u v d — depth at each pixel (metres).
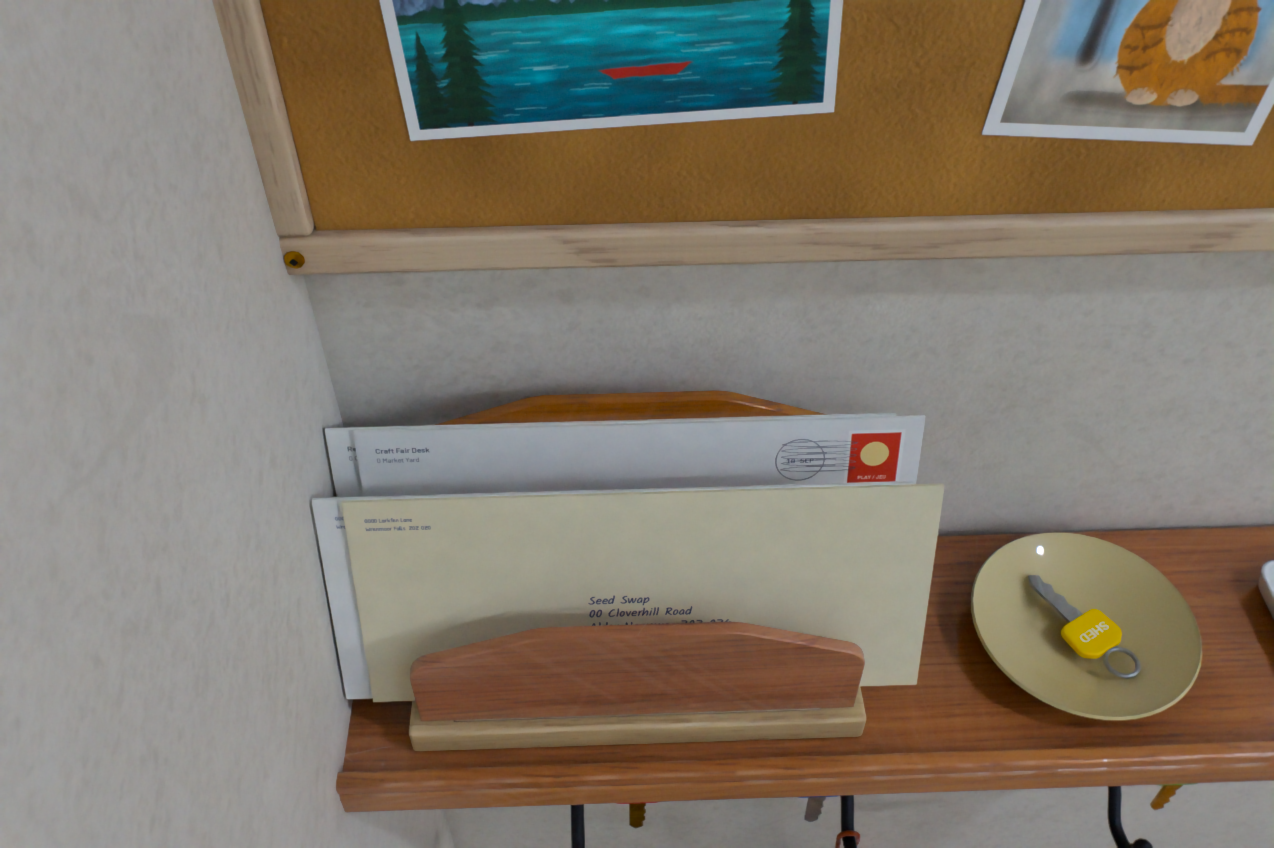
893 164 0.420
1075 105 0.404
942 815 0.842
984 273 0.475
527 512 0.466
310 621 0.460
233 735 0.363
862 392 0.523
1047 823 0.858
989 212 0.437
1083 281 0.480
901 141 0.413
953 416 0.537
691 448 0.495
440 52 0.382
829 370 0.512
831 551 0.480
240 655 0.372
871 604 0.494
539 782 0.496
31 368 0.241
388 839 0.605
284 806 0.417
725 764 0.500
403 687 0.508
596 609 0.491
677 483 0.504
